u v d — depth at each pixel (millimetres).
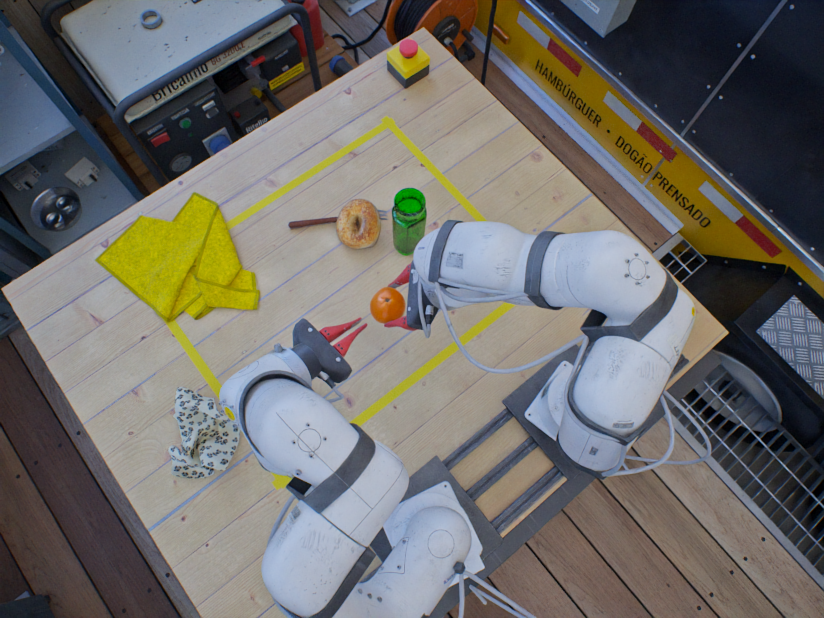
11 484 1636
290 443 512
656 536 1635
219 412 999
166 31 1507
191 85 1525
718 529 1644
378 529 551
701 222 1855
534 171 1203
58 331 1067
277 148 1206
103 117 1926
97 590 1560
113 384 1038
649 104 1728
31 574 1561
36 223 1710
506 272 628
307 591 514
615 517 1649
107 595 1550
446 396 1046
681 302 575
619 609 1571
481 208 1172
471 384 1054
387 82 1268
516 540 972
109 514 1617
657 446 1717
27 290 1091
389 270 1123
